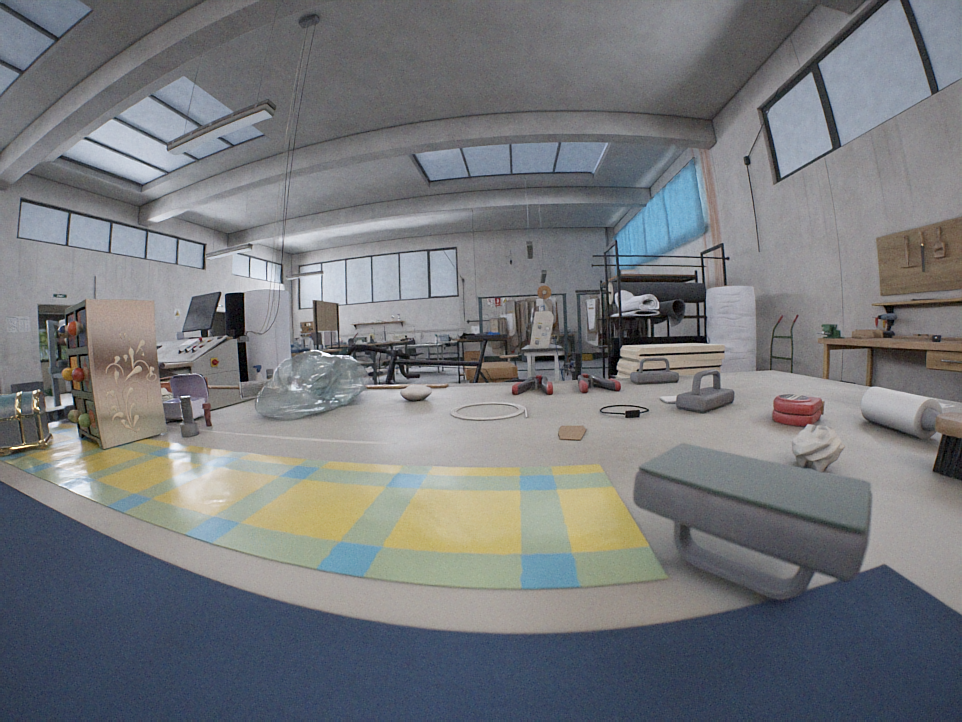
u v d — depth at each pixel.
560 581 0.169
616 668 0.105
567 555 0.193
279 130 4.515
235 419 0.565
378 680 0.104
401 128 4.981
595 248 11.273
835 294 2.671
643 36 2.960
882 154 1.789
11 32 1.334
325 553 0.195
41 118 2.263
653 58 3.310
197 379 0.586
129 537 0.170
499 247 11.589
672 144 4.771
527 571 0.180
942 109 1.178
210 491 0.265
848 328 2.524
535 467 0.344
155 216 5.617
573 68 3.694
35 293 3.535
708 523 0.136
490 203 8.059
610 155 6.147
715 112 4.225
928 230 1.518
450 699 0.097
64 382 5.981
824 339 2.249
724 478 0.145
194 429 0.445
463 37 3.150
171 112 3.470
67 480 0.229
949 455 0.161
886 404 0.287
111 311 0.355
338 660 0.112
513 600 0.157
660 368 3.105
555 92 4.251
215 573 0.157
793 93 2.696
